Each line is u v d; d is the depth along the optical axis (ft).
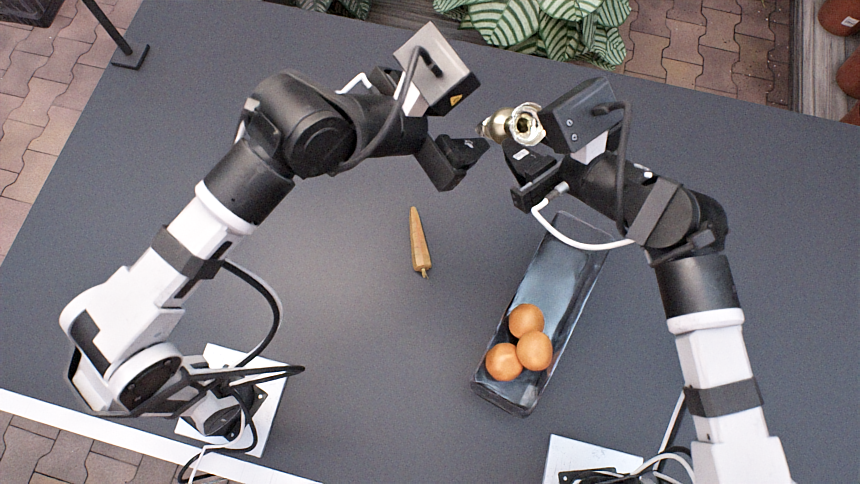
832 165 3.224
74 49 6.819
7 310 2.928
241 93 3.402
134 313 1.383
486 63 3.476
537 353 2.545
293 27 3.578
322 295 2.956
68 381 1.555
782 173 3.205
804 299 2.942
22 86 6.631
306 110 1.312
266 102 1.357
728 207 3.130
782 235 3.070
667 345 2.859
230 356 2.813
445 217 3.112
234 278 2.990
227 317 2.915
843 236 3.068
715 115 3.343
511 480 2.637
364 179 3.195
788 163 3.228
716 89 6.593
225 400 2.260
